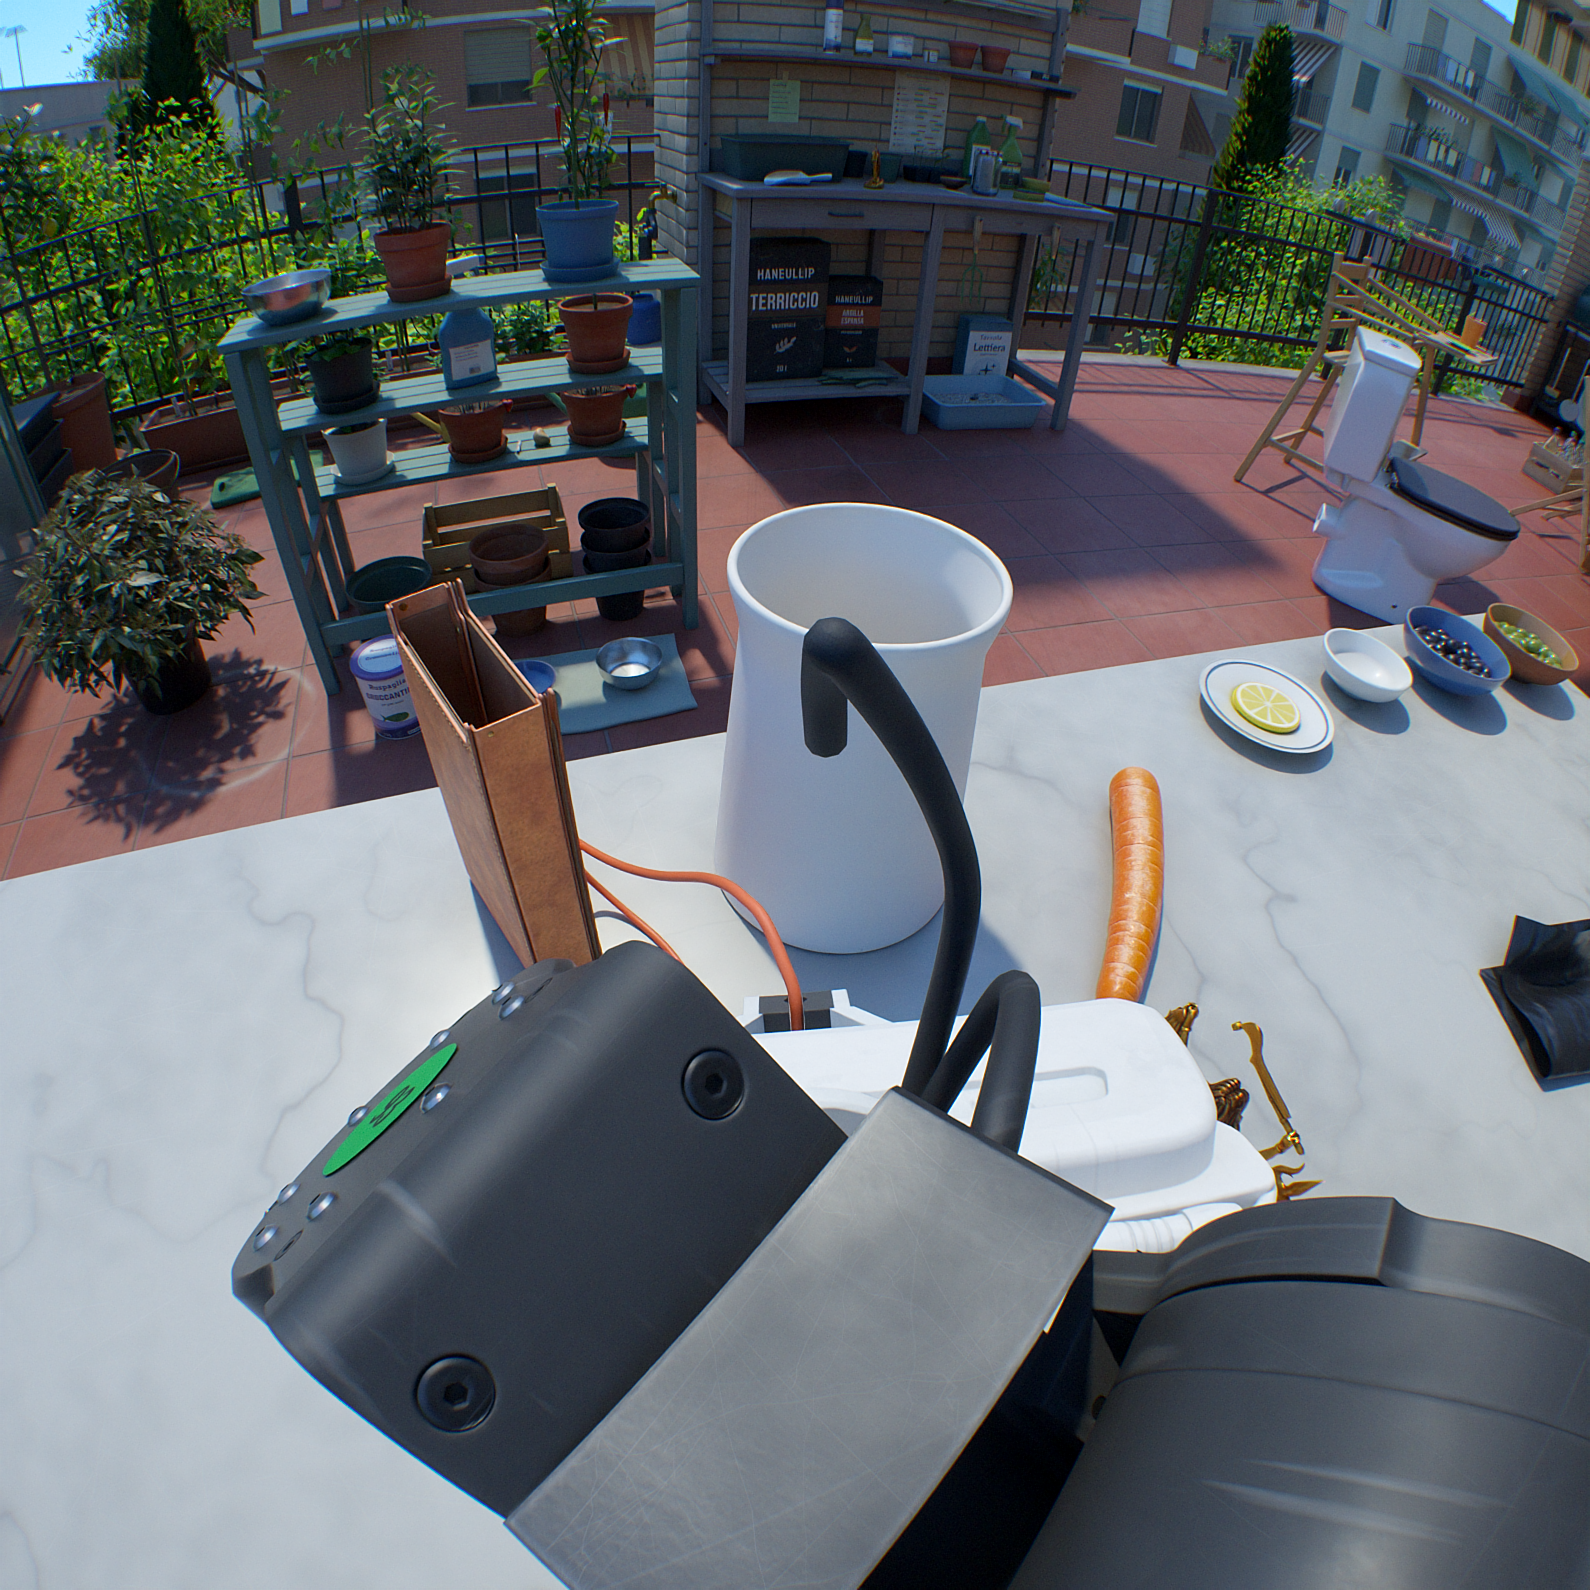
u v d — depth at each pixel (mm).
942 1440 55
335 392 1544
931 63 2250
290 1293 55
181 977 433
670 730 1741
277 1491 261
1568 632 2410
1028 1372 83
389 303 1329
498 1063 75
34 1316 288
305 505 2434
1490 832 567
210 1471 261
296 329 1245
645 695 1805
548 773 344
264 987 435
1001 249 2928
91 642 1383
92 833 1465
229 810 1531
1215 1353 60
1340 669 650
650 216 2630
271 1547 244
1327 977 471
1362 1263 57
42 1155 346
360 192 1159
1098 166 3121
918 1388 58
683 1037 75
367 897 484
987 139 2496
